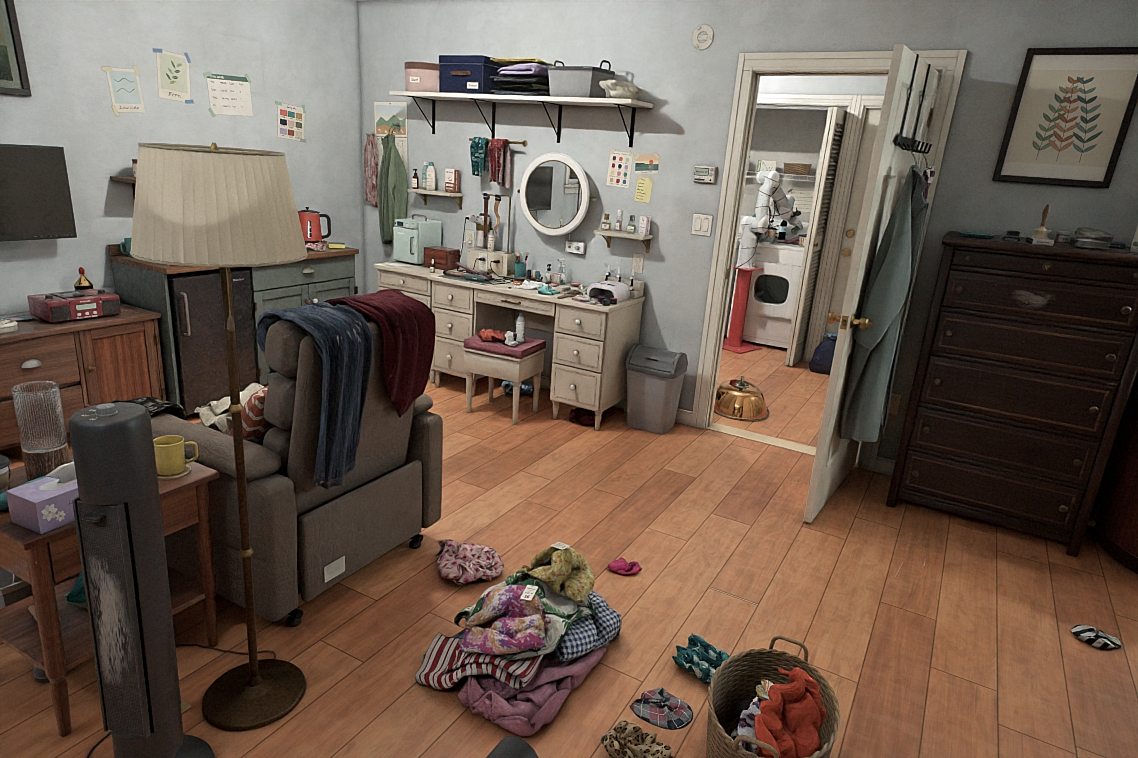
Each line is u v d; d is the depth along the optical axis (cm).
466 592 266.0
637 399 430.5
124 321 363.0
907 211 299.8
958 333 325.9
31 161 344.1
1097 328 301.1
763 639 251.9
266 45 447.8
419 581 270.7
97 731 197.2
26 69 343.6
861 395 328.2
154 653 167.6
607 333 408.1
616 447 406.5
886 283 305.5
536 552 295.3
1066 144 325.5
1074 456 315.3
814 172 669.0
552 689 213.5
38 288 367.6
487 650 209.1
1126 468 317.8
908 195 299.3
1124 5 307.3
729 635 252.6
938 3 337.7
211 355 403.1
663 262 433.1
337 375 219.7
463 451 387.1
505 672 210.2
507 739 38.7
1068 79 320.3
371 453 257.9
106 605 161.4
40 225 352.4
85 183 376.2
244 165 157.6
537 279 464.3
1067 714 228.8
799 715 184.8
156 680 169.7
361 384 230.8
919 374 337.4
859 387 329.8
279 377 225.7
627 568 283.8
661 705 217.5
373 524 260.0
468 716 209.1
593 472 372.7
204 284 390.7
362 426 247.1
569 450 397.9
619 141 429.4
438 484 289.4
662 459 394.8
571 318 415.2
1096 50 313.0
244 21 432.6
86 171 375.5
